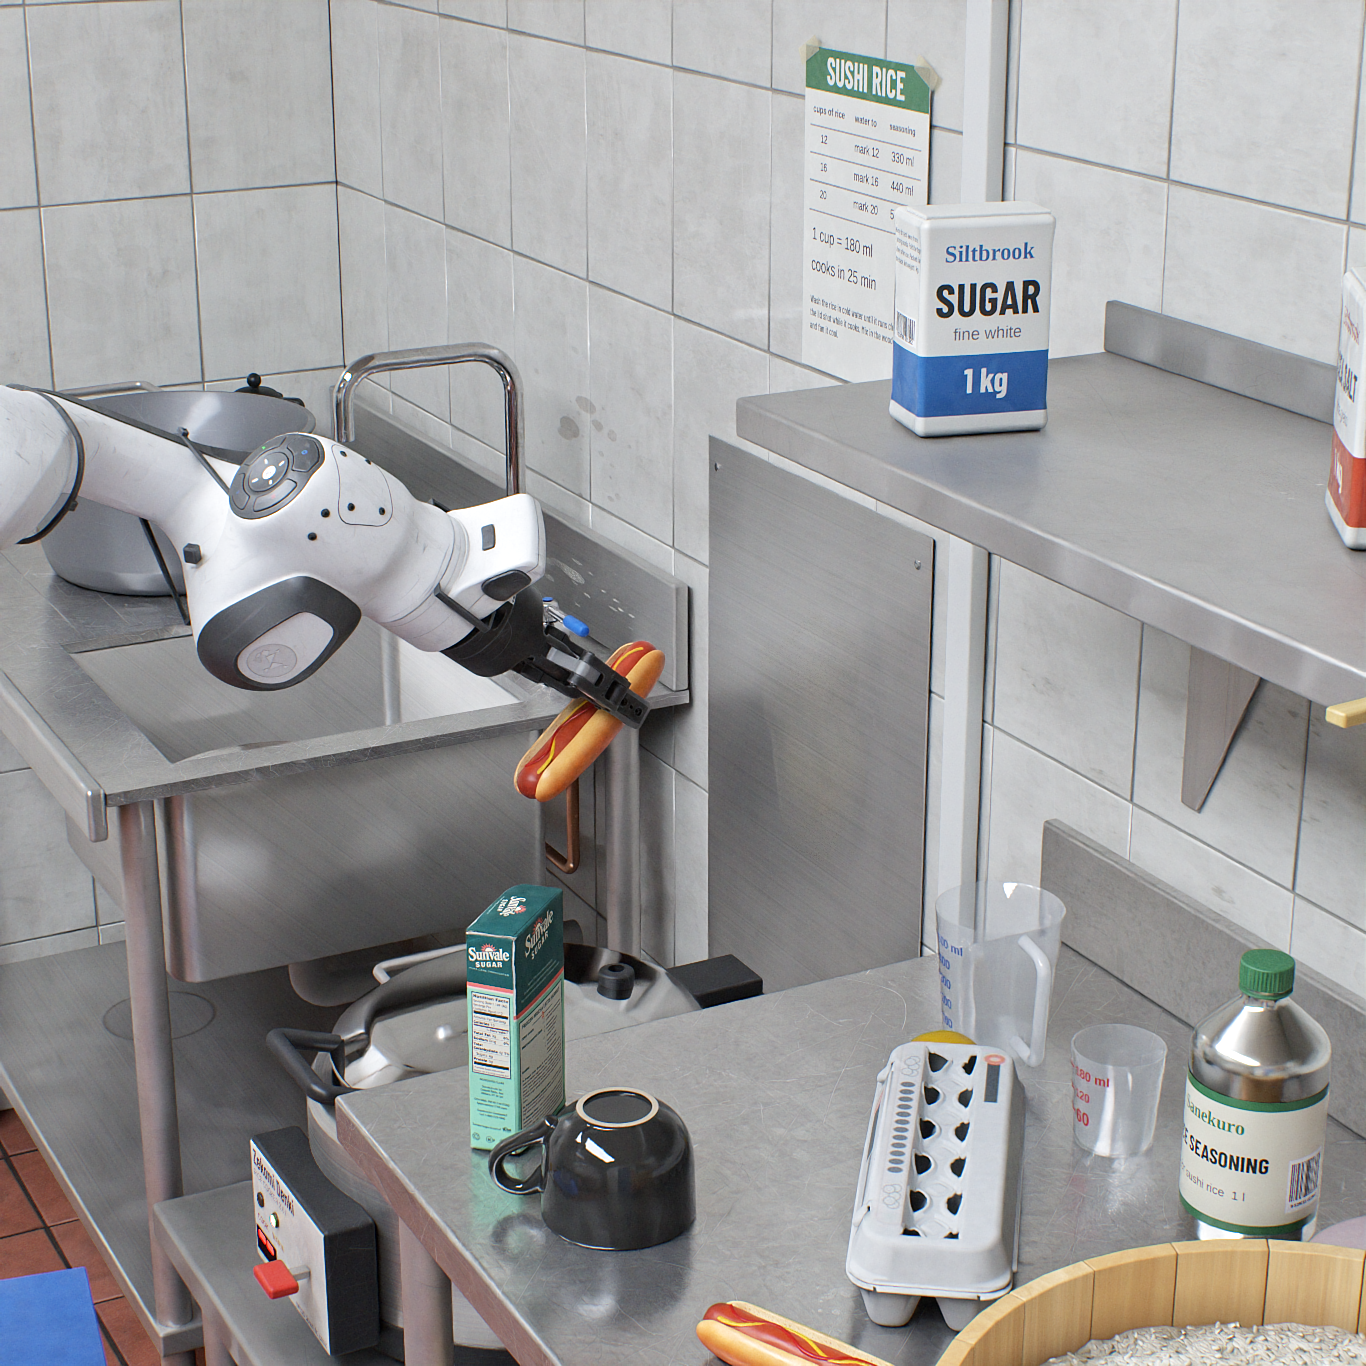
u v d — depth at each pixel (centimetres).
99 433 174.6
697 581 282.0
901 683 246.5
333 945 279.3
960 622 232.9
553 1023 195.0
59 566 319.4
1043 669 226.5
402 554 175.6
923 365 181.4
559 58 291.7
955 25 222.8
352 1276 236.3
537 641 184.7
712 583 277.4
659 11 269.3
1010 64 216.7
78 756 267.7
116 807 264.4
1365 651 141.1
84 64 338.8
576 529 301.3
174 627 306.9
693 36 263.8
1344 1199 186.7
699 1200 186.8
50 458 165.2
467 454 333.1
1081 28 207.5
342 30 348.6
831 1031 211.1
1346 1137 194.9
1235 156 193.6
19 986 360.7
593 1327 171.9
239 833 270.3
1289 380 189.8
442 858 282.4
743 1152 193.1
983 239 179.3
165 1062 273.5
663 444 284.0
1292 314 190.8
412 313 342.1
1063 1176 189.8
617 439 293.8
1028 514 165.7
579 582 302.5
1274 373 191.1
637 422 288.7
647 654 194.3
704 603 281.3
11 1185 358.2
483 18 308.0
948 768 238.5
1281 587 151.6
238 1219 266.2
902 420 185.5
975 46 216.9
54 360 348.5
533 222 304.5
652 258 279.3
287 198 356.8
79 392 342.1
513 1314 173.9
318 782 272.8
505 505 180.7
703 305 270.9
